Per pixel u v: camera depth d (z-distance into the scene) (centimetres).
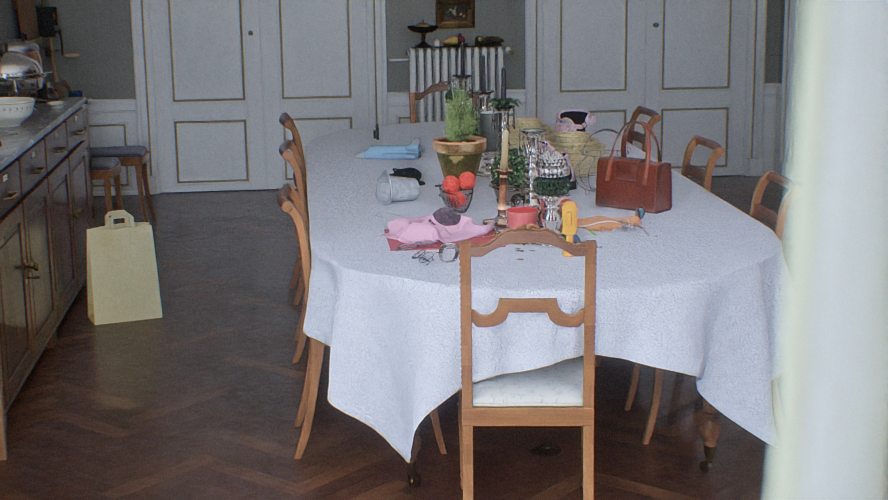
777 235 486.0
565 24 1007.6
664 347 409.5
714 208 524.3
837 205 28.6
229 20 983.2
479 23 1000.5
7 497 457.9
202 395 557.6
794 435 27.3
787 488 27.3
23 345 550.6
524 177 532.9
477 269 435.0
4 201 523.6
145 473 476.9
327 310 462.1
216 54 987.1
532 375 428.3
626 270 431.1
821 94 26.2
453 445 499.1
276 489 461.5
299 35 990.1
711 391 439.6
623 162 522.7
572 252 395.5
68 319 672.3
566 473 471.8
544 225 466.8
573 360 443.5
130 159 868.2
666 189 521.3
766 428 443.7
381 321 434.4
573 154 586.6
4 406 520.6
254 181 1007.8
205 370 589.9
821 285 28.1
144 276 667.7
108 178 822.1
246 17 983.6
